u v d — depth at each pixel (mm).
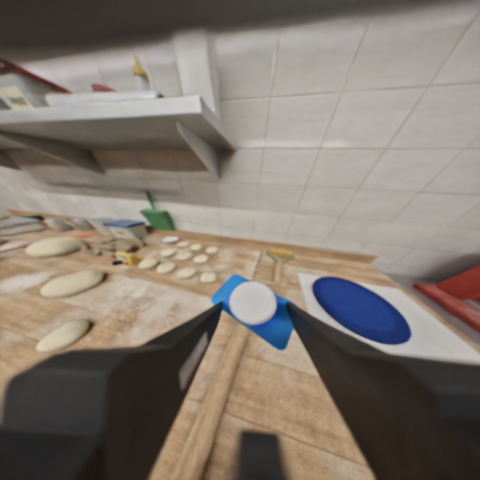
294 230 606
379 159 380
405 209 451
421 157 359
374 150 370
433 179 384
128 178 615
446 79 275
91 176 655
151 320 304
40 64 404
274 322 89
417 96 296
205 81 264
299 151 408
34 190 831
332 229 561
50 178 728
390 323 316
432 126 320
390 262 609
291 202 522
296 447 163
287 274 499
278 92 337
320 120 354
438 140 332
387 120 329
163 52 334
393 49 266
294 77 316
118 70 375
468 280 445
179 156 497
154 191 620
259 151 431
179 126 266
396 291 441
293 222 580
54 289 332
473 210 412
